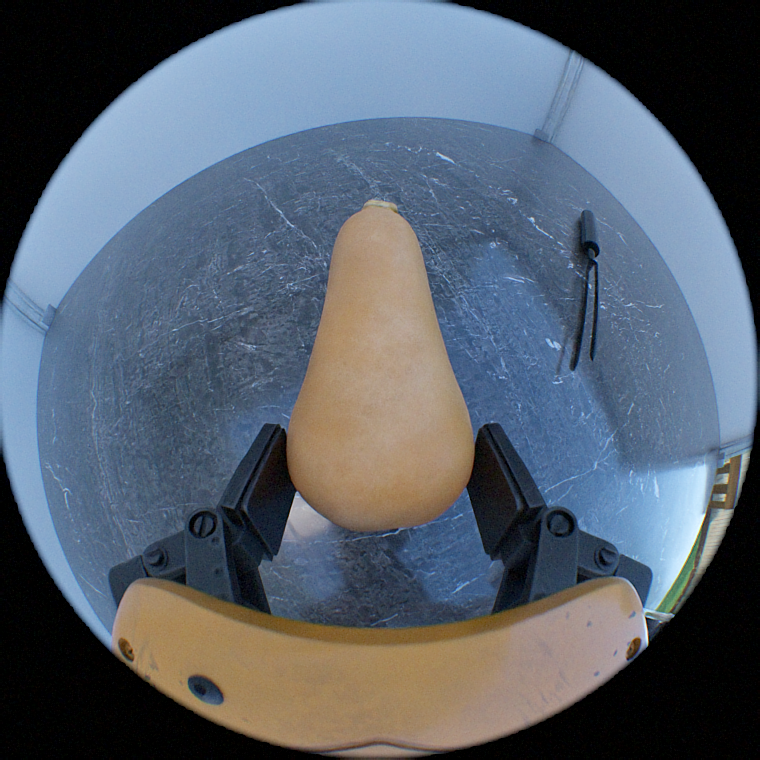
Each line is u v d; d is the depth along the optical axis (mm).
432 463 64
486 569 142
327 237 219
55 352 174
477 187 261
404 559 145
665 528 128
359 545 148
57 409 148
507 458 67
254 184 254
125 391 168
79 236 163
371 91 269
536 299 208
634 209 327
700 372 211
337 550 146
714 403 192
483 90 277
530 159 332
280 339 187
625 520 144
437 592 137
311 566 141
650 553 120
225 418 168
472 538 150
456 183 260
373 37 114
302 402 78
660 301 244
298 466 71
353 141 295
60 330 188
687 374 203
